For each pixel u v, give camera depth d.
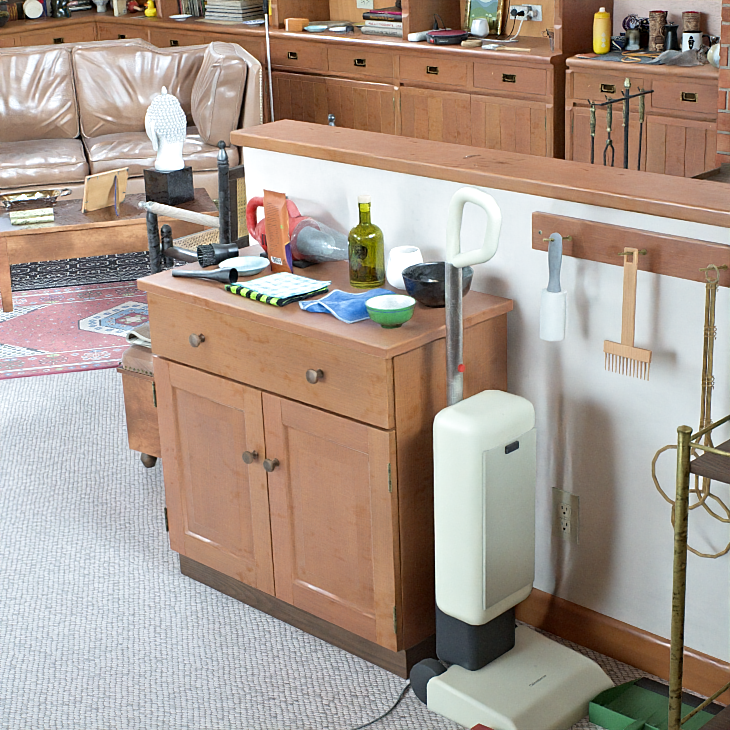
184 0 8.417
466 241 3.293
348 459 3.155
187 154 6.922
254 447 3.365
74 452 4.534
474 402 2.989
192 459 3.549
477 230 3.261
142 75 7.265
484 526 2.963
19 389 5.071
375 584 3.199
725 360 2.905
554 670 3.129
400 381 3.029
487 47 6.750
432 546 3.221
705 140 6.091
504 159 3.280
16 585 3.743
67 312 5.849
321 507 3.258
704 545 3.063
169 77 7.298
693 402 2.985
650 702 3.129
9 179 6.766
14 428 4.738
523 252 3.187
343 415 3.139
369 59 7.272
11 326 5.710
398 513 3.117
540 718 3.005
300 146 3.550
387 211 3.438
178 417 3.554
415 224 3.387
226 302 3.282
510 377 3.312
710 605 3.095
